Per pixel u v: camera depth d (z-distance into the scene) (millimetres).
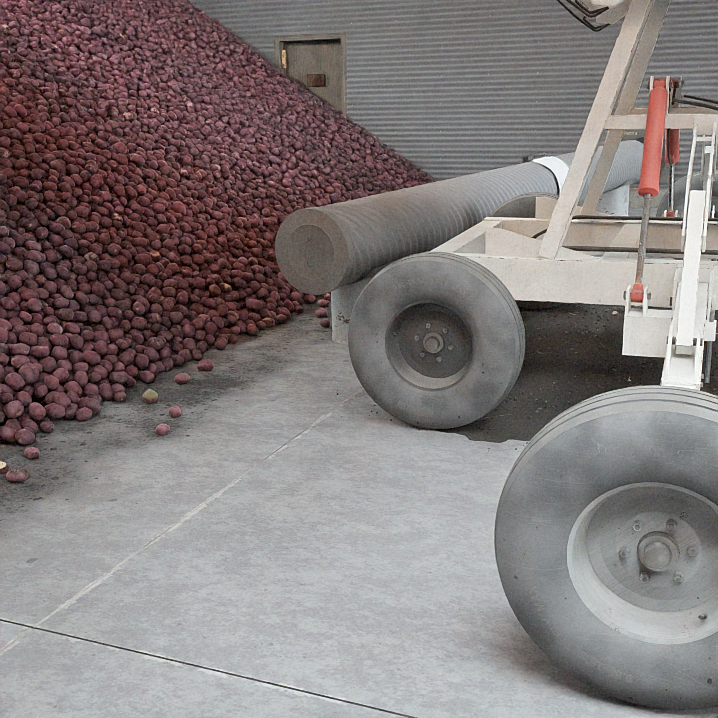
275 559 3095
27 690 2449
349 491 3604
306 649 2594
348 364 5272
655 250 4388
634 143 10444
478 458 3893
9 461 3990
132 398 4776
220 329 5832
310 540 3220
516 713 2309
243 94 10115
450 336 4140
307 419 4406
